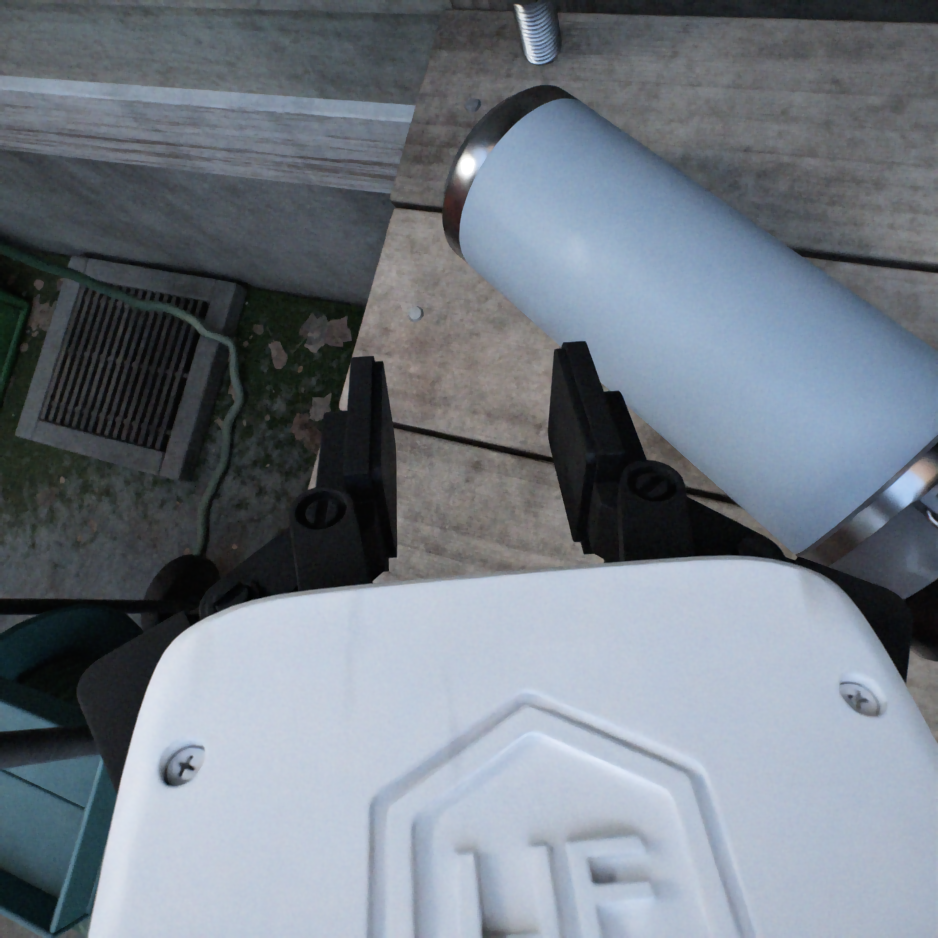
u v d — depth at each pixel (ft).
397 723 0.257
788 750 0.249
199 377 4.326
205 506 4.291
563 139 0.799
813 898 0.216
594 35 1.098
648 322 0.740
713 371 0.708
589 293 0.777
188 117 2.389
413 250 1.126
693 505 0.419
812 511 0.684
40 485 4.717
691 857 0.223
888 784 0.243
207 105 2.280
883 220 0.946
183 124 2.450
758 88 1.017
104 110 2.498
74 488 4.638
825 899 0.216
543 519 1.006
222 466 4.292
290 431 4.263
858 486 0.647
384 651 0.279
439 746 0.250
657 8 1.480
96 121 2.606
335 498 0.412
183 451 4.277
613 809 0.237
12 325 4.847
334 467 0.447
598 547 0.451
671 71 1.056
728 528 0.405
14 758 1.327
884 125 0.964
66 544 4.588
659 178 0.772
